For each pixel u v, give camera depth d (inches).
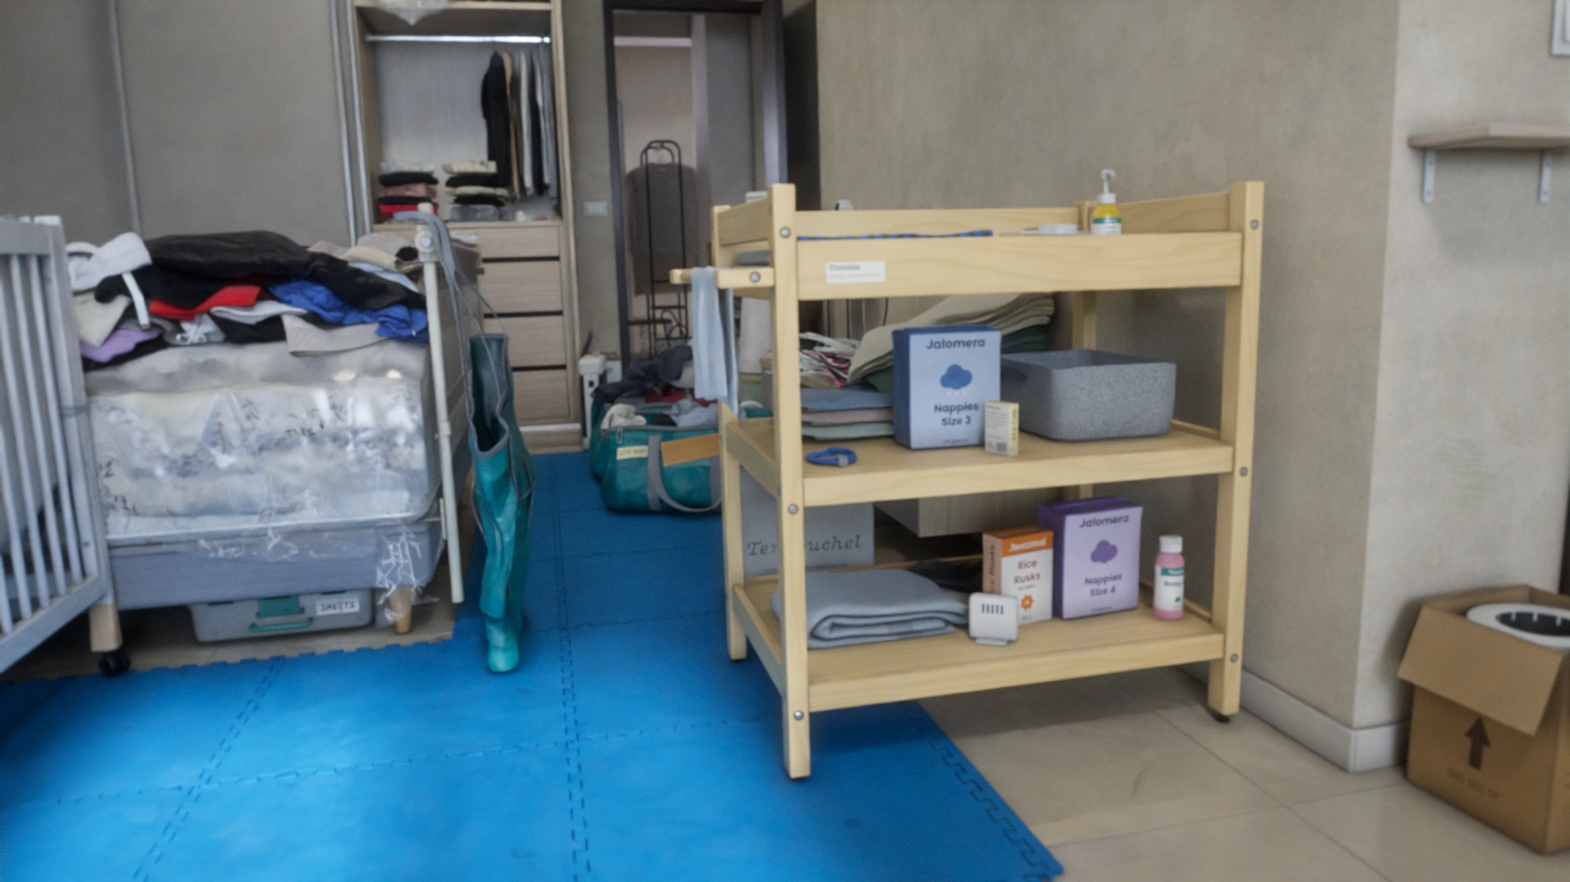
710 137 253.23
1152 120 81.33
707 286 65.36
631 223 282.18
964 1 114.39
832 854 56.95
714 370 63.94
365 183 180.58
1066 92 94.09
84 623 99.69
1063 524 72.93
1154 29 80.15
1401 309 60.37
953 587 81.42
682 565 113.11
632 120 325.57
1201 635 70.68
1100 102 88.59
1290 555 69.22
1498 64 59.31
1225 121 72.70
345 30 176.42
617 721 74.53
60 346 79.10
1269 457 70.66
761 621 74.56
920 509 97.13
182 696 80.59
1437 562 63.99
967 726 73.11
